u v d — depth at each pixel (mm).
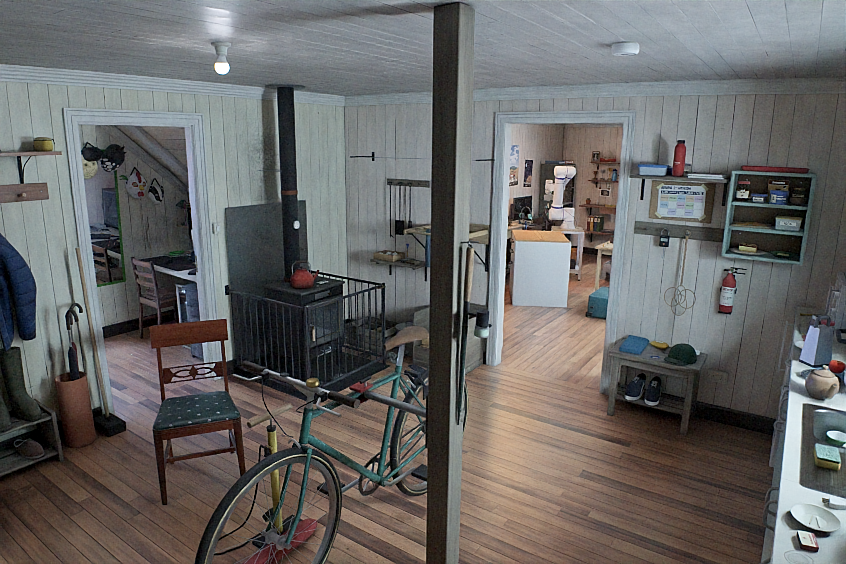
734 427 3708
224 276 4342
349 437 3562
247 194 4411
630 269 3954
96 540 2554
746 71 2974
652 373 3999
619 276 3986
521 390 4283
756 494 2967
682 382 3890
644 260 3886
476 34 2200
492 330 4689
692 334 3791
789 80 3157
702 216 3607
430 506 2157
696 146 3557
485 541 2621
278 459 1960
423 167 4791
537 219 8213
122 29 2083
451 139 1799
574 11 1785
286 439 3522
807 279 3337
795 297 3392
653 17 1836
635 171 3807
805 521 1375
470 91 1814
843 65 2612
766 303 3494
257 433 3588
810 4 1569
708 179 3315
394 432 2574
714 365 3745
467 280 1909
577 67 3050
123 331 5421
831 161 3153
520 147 8338
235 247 4350
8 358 3027
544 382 4432
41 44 2349
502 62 2929
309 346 3973
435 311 1966
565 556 2521
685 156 3454
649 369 3672
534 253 6405
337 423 3740
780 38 2072
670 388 3945
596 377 4535
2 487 2921
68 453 3284
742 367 3644
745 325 3588
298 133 4754
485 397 4158
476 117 4416
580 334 5581
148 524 2684
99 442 3421
